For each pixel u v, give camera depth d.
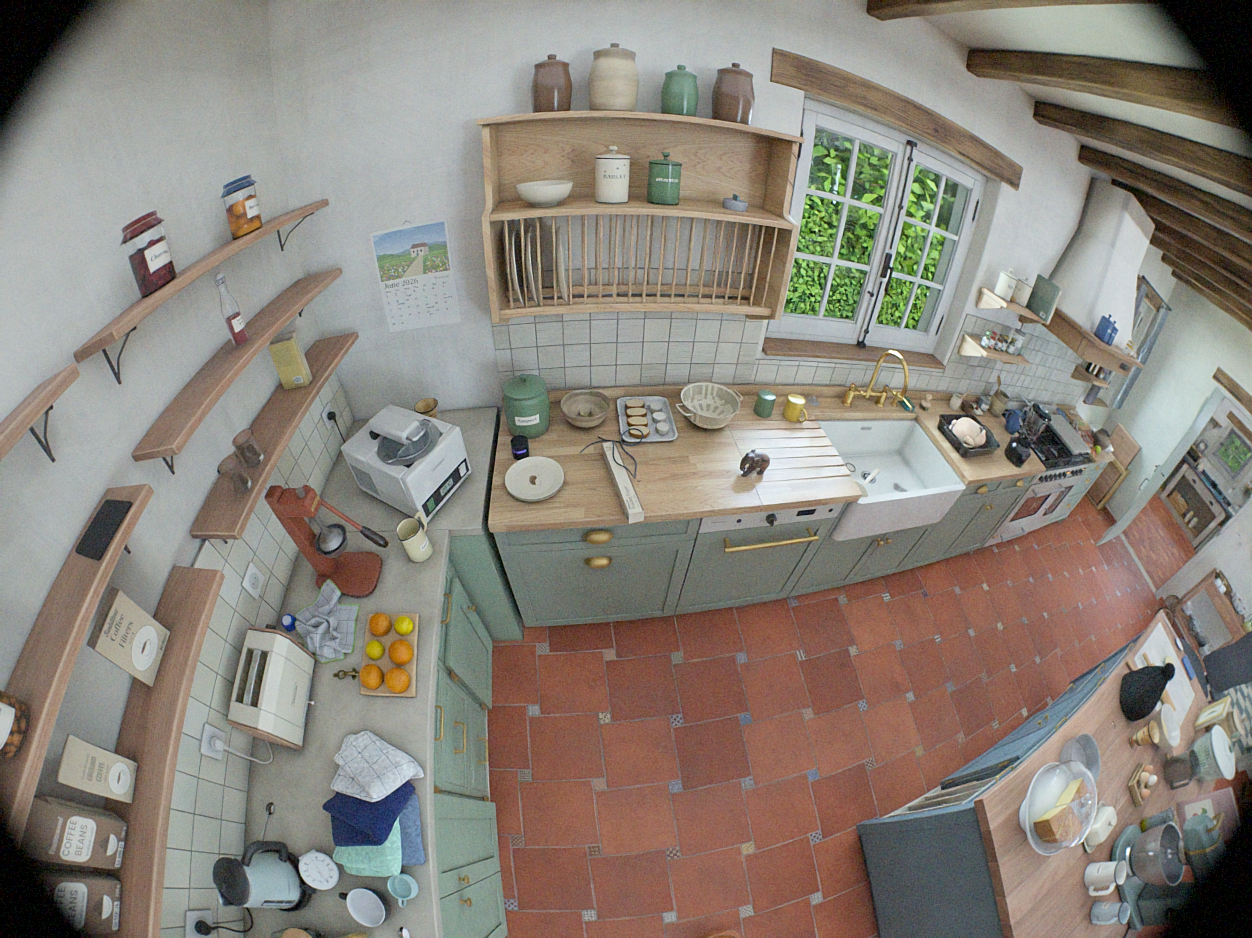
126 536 0.350
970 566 2.234
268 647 0.755
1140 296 1.285
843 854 1.134
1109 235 0.929
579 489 1.433
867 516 1.552
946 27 0.586
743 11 0.731
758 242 1.361
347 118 0.832
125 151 0.247
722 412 1.724
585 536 1.442
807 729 1.619
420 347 1.527
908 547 1.935
